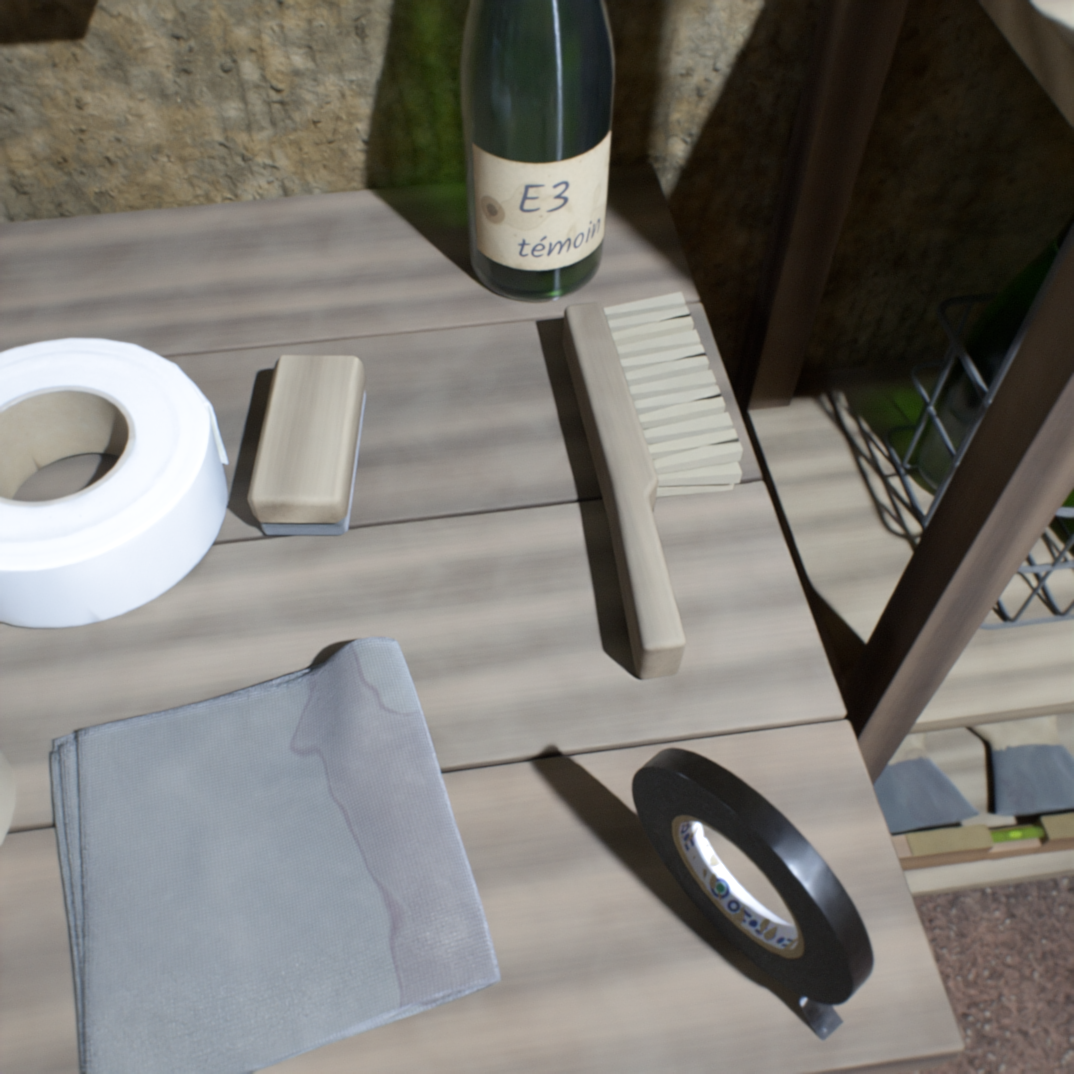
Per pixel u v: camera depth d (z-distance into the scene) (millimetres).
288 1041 425
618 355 613
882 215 846
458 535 577
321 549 572
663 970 446
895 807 1184
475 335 667
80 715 516
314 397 588
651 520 540
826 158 742
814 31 711
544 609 549
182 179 733
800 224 786
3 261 710
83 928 452
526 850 475
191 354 662
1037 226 878
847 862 472
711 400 589
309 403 585
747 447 612
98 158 713
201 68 672
